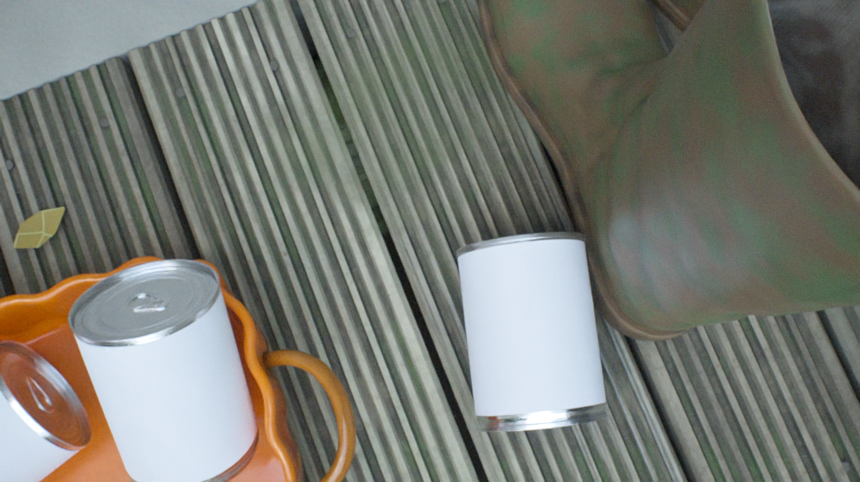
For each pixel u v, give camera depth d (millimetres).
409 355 574
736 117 254
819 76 351
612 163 443
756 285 305
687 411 566
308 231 586
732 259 307
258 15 611
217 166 592
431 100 601
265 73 603
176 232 586
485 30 586
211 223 589
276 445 489
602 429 566
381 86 600
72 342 563
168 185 600
